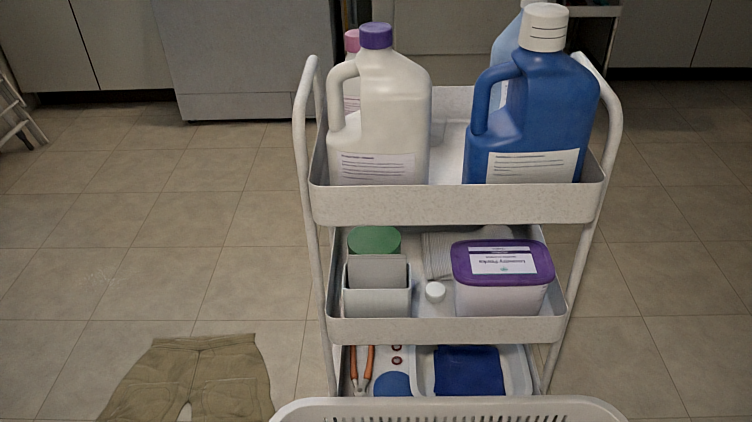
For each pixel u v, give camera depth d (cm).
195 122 236.7
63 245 171.9
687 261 160.2
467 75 214.1
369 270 95.9
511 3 193.5
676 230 171.7
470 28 199.4
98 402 125.9
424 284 106.9
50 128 235.9
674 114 234.2
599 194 75.0
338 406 94.5
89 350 138.2
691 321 141.8
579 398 94.3
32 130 219.5
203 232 175.8
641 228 172.9
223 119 238.3
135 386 128.6
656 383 127.1
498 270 91.8
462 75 214.1
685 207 181.2
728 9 232.9
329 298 98.3
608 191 189.4
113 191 195.7
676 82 260.5
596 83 69.8
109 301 152.0
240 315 147.1
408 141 72.4
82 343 140.1
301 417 95.4
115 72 236.6
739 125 225.7
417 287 106.3
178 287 156.0
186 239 173.2
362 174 75.9
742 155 206.7
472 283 89.7
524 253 95.1
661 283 153.2
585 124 72.1
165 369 132.7
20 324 145.5
